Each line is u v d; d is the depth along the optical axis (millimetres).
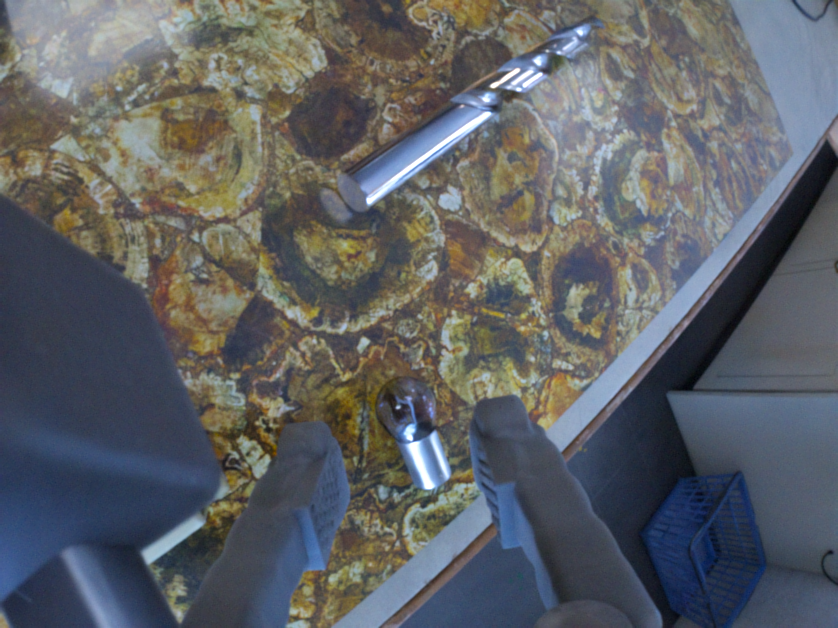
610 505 1464
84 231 169
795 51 480
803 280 1706
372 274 221
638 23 328
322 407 207
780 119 430
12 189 158
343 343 213
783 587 1474
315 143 213
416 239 232
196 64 191
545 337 263
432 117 222
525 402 254
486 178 253
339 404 210
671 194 325
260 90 203
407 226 230
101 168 173
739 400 1400
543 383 261
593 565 105
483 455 156
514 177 261
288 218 205
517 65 256
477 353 243
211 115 193
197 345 186
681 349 1668
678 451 1634
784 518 1452
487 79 240
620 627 85
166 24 186
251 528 134
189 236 187
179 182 186
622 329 292
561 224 274
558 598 101
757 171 392
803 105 469
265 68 204
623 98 310
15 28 158
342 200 217
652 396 1580
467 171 248
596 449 1447
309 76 213
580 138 287
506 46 267
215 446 186
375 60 229
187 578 176
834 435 1194
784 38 468
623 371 291
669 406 1620
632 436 1524
